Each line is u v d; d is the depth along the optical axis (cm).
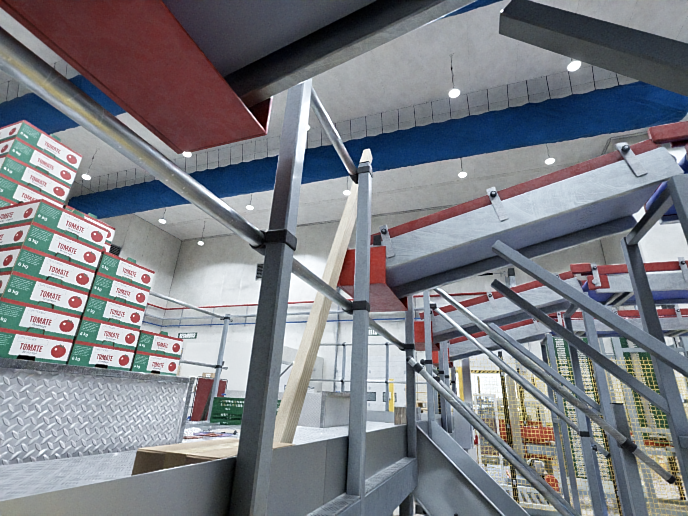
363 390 112.0
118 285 177.0
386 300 177.3
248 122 66.9
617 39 49.3
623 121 883.6
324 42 67.1
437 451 182.7
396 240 158.9
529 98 1028.5
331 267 145.5
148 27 50.4
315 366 1459.4
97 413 154.7
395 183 1455.0
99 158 1388.4
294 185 79.1
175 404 193.9
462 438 332.0
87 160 1404.1
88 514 37.7
